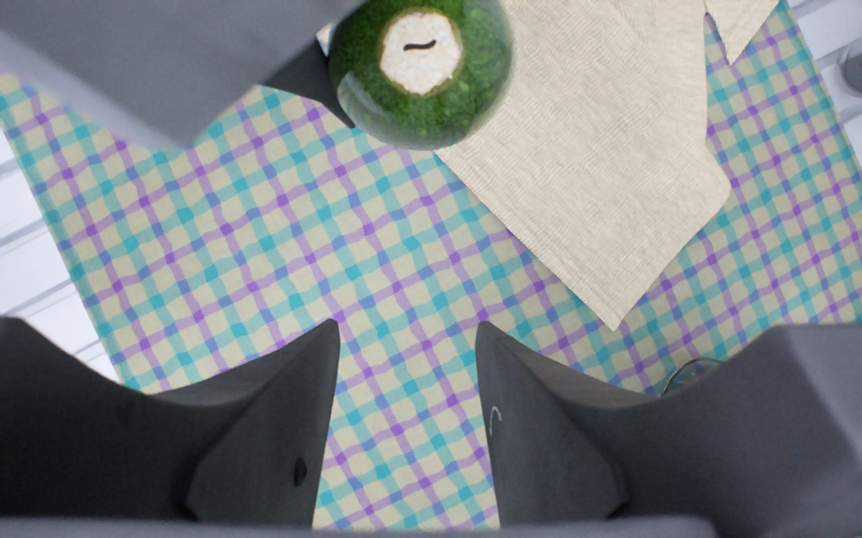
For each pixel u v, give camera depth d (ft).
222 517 0.187
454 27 0.280
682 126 1.028
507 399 0.340
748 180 1.135
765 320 1.144
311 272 1.044
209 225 1.023
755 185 1.137
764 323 1.144
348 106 0.345
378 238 1.056
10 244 1.020
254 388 0.242
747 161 1.134
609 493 0.176
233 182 1.026
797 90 1.146
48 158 0.986
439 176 1.066
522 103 1.067
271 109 1.031
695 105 1.106
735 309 1.136
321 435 0.385
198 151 1.018
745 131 1.133
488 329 0.423
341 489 1.056
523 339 1.088
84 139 0.993
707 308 1.128
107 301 1.003
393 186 1.058
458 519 1.081
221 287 1.027
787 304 1.150
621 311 1.096
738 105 1.130
